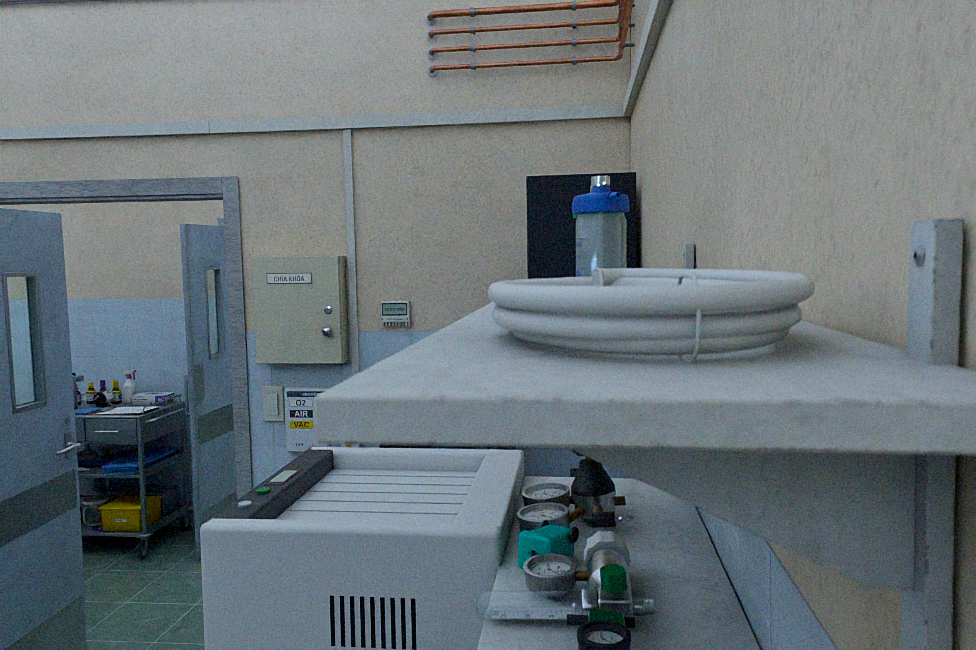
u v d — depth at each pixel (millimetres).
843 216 460
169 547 4980
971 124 313
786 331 371
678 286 324
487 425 265
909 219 369
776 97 616
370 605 879
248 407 2665
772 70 629
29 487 3272
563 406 261
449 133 2501
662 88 1468
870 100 418
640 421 258
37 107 2678
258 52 2560
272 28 2547
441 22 2473
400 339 2582
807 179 532
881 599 410
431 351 394
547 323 361
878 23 408
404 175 2532
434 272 2548
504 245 2509
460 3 2460
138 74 2621
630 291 328
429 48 2480
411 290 2564
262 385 2661
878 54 408
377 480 1163
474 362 350
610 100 2425
